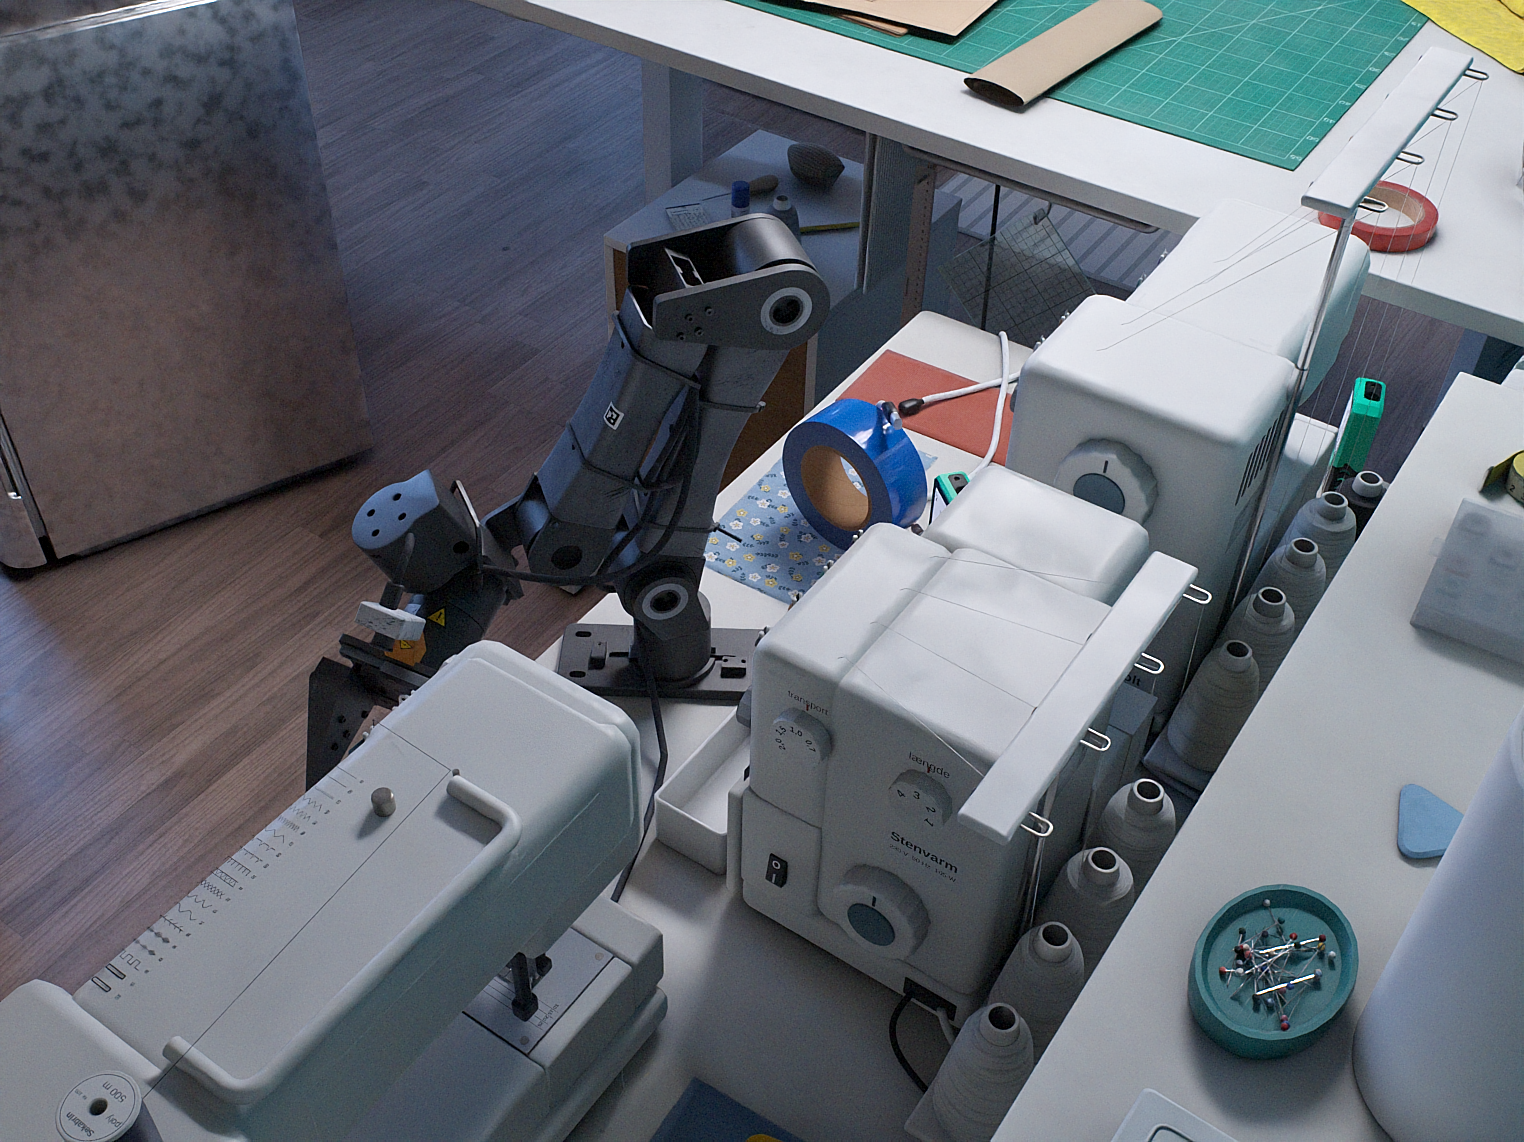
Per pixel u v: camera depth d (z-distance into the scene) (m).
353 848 0.811
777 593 1.387
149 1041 0.728
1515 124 1.660
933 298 2.347
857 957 1.085
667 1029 1.070
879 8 1.814
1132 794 1.049
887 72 1.728
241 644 2.490
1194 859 0.849
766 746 1.004
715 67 1.747
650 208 2.251
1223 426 1.076
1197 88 1.704
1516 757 0.608
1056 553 1.023
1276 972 0.776
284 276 2.501
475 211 3.486
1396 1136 0.726
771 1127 1.018
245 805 2.254
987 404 1.598
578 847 0.868
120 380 2.447
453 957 0.797
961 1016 1.052
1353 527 1.277
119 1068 0.716
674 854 1.179
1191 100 1.683
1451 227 1.501
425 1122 0.925
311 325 2.582
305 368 2.624
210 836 2.213
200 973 0.755
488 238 3.403
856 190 2.298
